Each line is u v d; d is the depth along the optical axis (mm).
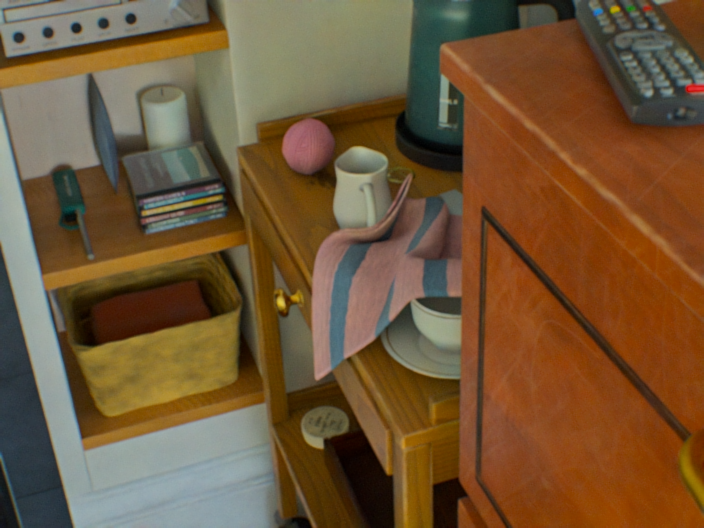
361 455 1594
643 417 591
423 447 978
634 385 588
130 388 1681
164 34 1405
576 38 718
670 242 511
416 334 1072
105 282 1830
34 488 1667
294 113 1506
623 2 717
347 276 1129
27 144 1703
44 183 1715
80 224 1578
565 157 587
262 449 1786
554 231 646
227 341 1691
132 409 1709
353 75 1507
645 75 622
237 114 1478
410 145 1370
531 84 662
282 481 1738
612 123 614
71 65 1361
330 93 1509
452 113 1325
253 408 1749
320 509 1518
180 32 1408
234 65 1440
